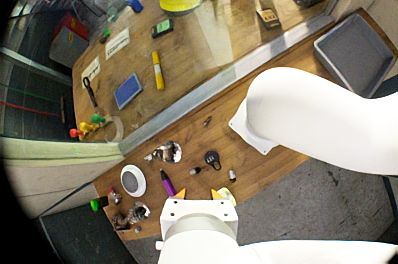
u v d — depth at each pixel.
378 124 0.086
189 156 0.385
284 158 0.350
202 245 0.080
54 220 0.559
